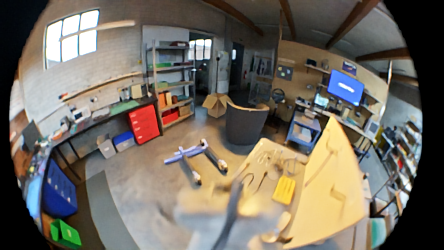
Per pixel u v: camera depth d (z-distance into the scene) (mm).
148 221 808
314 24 1673
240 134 1848
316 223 202
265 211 68
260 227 62
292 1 1156
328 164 359
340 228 89
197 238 76
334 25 1137
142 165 1452
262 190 559
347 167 206
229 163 1649
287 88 2535
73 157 1033
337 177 243
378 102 824
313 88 2088
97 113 1111
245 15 2612
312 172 508
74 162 1041
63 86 676
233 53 4224
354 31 743
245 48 4406
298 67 2144
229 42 3478
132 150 1674
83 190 755
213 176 1442
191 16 2032
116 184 1073
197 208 67
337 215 134
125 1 843
